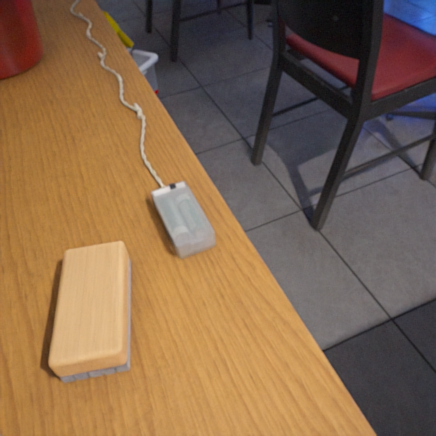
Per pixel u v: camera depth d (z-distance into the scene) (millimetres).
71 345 295
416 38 1306
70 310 314
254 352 314
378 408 1051
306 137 1791
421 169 1552
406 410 1045
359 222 1454
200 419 286
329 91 1251
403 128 1783
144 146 492
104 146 496
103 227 409
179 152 480
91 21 735
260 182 1624
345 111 1221
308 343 316
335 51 1113
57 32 713
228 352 315
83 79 604
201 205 420
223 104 2003
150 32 2554
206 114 1957
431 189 1536
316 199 1542
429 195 1517
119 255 345
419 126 1784
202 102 2026
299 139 1785
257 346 317
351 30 1042
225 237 390
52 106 561
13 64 607
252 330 326
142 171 462
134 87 581
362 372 1112
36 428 290
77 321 307
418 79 1194
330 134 1792
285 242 1416
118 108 549
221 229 397
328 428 277
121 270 336
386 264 1331
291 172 1650
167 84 2158
